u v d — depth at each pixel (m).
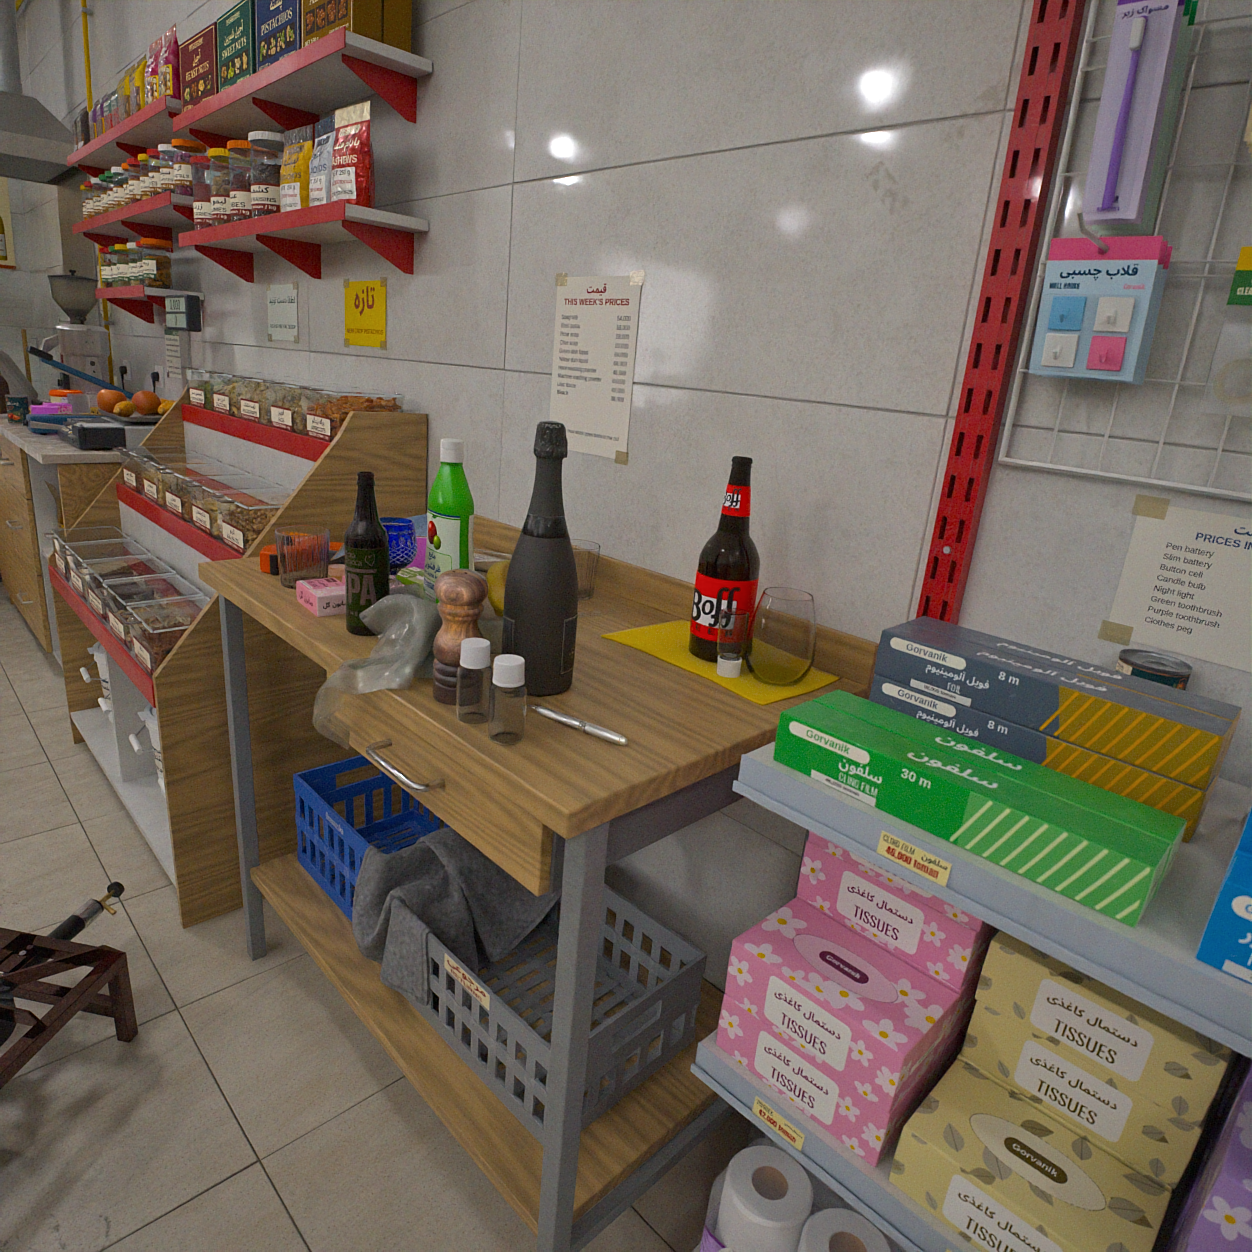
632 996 1.323
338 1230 1.129
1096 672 0.753
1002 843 0.594
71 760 2.302
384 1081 1.381
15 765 2.245
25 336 4.156
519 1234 1.149
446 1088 1.126
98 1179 1.158
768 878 1.269
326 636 1.074
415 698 0.907
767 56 1.045
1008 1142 0.681
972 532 0.937
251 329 2.412
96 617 1.853
